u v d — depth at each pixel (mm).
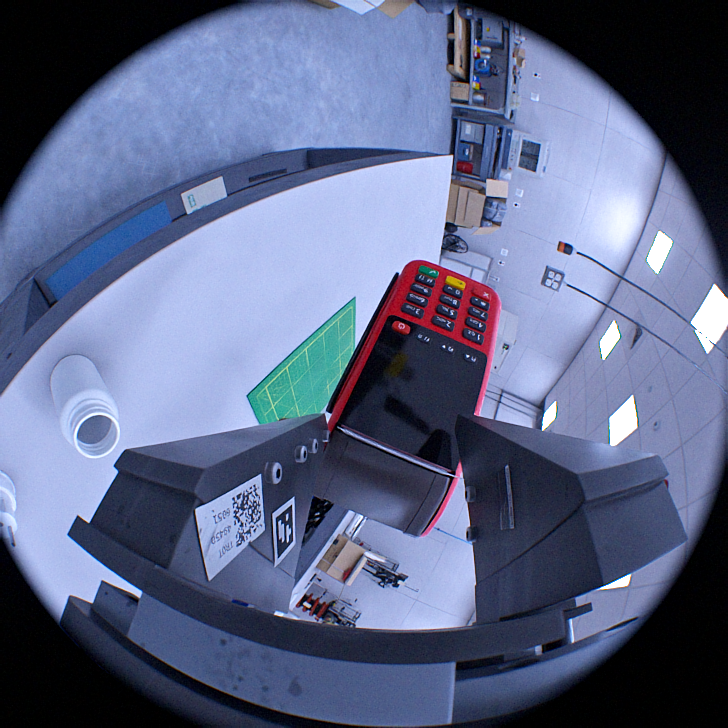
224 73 571
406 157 557
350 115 1289
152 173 639
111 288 158
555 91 1751
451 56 1782
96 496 186
